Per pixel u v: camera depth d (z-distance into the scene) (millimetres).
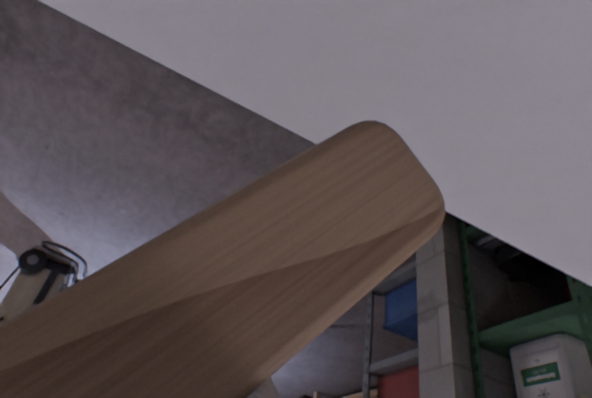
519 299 1582
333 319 69
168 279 62
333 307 69
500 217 439
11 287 2428
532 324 1175
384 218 78
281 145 1527
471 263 1557
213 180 1750
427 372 1350
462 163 389
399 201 81
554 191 397
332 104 360
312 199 75
